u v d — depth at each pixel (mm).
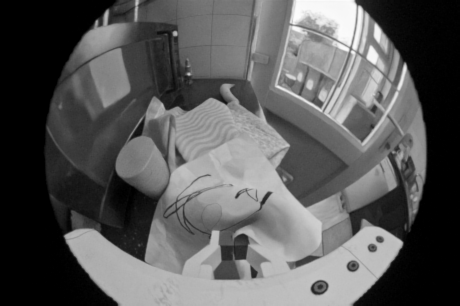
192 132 215
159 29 118
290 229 64
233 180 175
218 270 100
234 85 422
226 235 67
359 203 738
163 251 105
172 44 155
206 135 212
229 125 227
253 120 270
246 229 74
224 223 93
